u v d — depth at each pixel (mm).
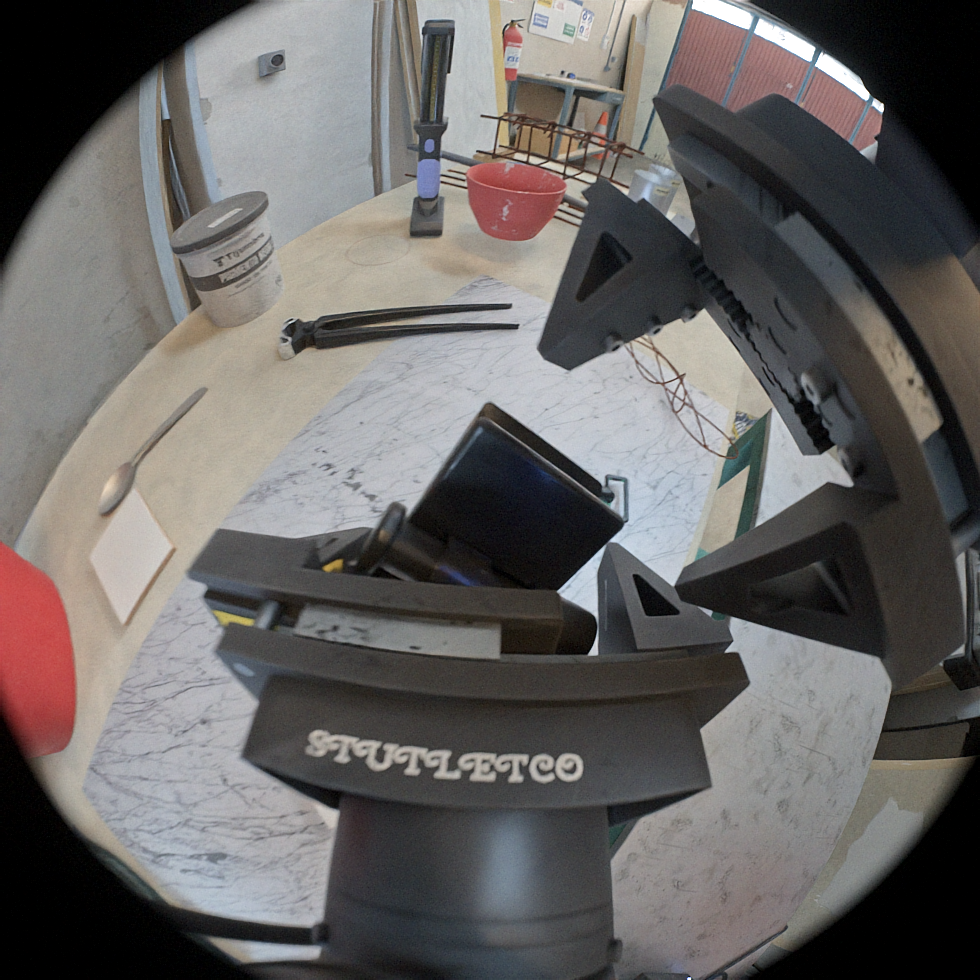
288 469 302
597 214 77
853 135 1322
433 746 50
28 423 528
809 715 288
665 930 169
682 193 2715
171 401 317
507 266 462
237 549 76
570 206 525
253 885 137
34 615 137
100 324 699
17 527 552
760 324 59
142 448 276
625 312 86
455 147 960
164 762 171
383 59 598
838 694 299
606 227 76
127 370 906
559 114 2178
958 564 569
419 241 472
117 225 537
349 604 69
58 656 153
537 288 446
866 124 1059
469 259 460
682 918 176
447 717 55
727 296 80
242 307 351
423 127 329
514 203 358
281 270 423
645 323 96
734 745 275
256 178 657
